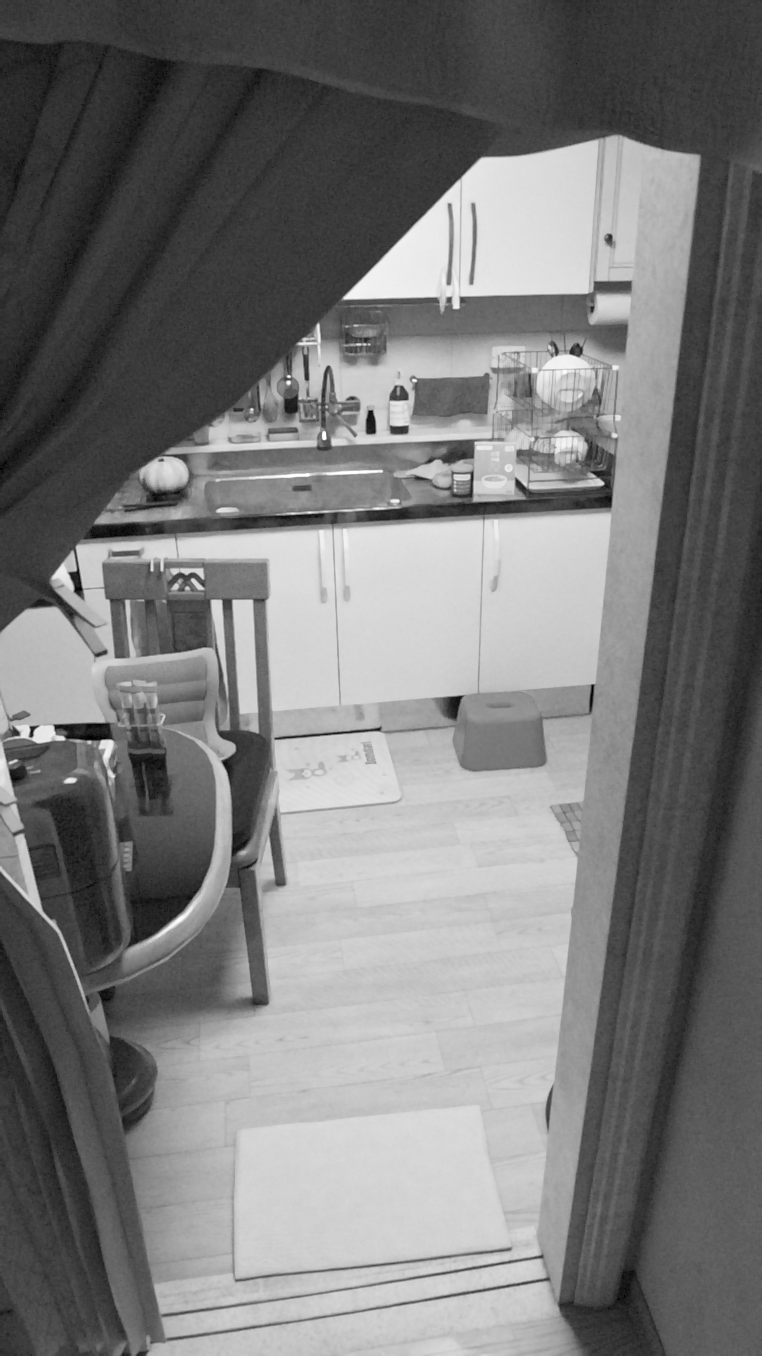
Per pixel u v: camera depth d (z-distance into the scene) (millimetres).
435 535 2926
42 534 769
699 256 815
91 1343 1299
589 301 3096
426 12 643
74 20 595
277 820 2420
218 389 753
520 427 3252
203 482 3166
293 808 2875
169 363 747
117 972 1325
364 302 3157
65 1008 1029
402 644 3081
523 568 3023
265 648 2239
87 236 703
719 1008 1164
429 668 3136
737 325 835
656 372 902
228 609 2228
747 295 824
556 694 3339
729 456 890
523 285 2931
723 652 985
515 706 3091
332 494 3282
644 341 922
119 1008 2170
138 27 605
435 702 3278
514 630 3120
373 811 2875
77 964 1247
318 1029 2109
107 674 2195
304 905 2490
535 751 3066
